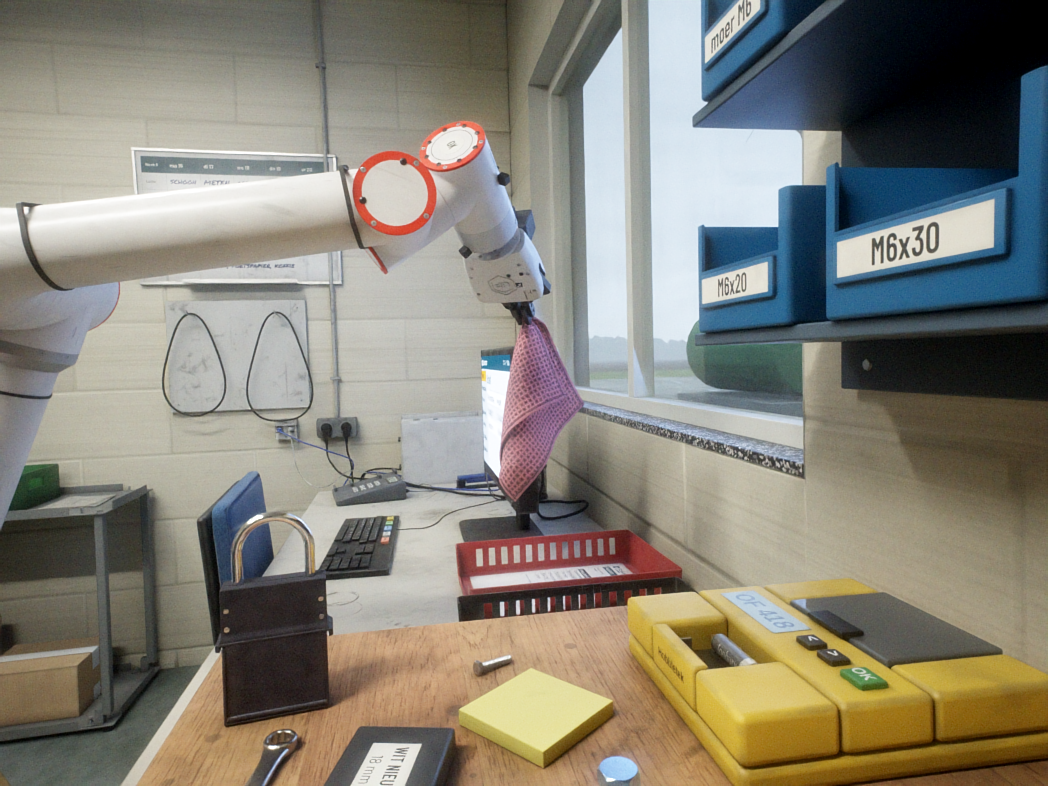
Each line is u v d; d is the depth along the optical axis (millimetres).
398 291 2634
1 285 590
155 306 2481
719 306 580
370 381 2631
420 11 2607
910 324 372
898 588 628
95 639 2366
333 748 432
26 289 603
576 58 1995
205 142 2489
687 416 1244
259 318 2529
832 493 718
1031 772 395
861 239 394
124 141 2441
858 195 436
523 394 982
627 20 1507
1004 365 494
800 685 401
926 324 361
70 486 2456
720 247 623
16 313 640
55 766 1956
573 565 1275
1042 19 454
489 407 1630
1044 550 486
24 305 637
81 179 2422
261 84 2515
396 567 1309
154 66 2450
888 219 378
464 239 831
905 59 505
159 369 2492
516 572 1238
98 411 2462
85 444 2459
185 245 608
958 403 553
